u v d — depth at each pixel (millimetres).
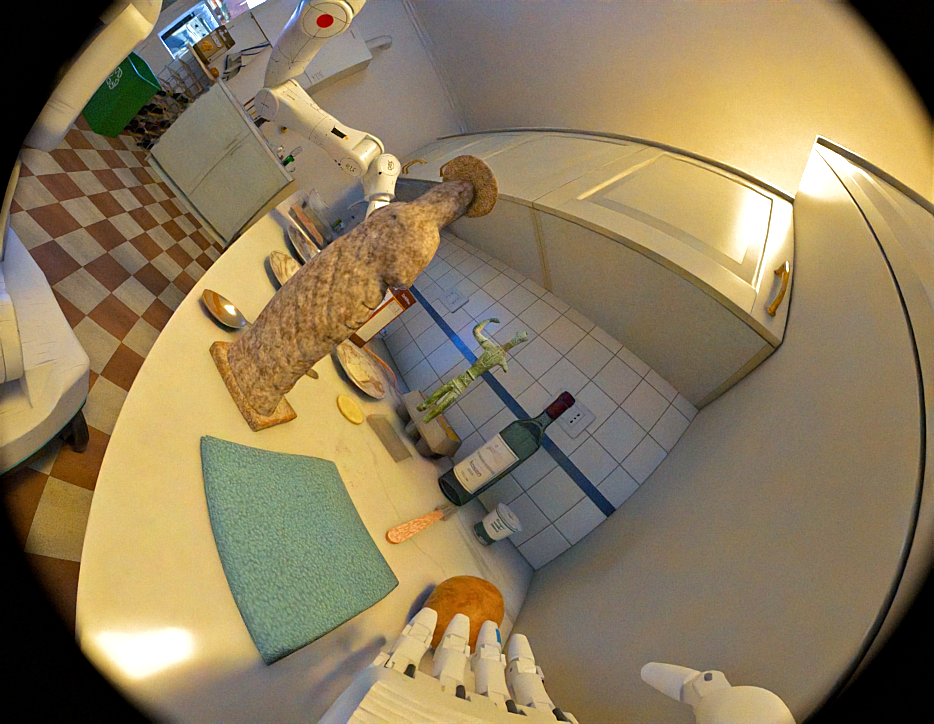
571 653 76
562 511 433
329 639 52
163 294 518
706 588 56
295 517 115
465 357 730
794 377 112
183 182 625
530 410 585
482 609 118
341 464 224
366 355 585
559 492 459
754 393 195
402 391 645
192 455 70
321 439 223
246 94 643
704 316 299
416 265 176
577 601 157
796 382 105
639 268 378
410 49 1113
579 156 618
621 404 515
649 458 425
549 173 588
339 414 296
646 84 589
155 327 436
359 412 344
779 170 346
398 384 669
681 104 542
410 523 225
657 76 503
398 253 166
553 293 746
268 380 148
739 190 337
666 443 426
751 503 82
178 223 681
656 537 172
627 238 357
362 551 140
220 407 116
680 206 364
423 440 445
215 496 67
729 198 333
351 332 175
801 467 53
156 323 446
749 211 293
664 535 162
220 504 67
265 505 99
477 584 151
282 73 167
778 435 99
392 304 555
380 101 1428
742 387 250
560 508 438
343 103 1259
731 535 77
